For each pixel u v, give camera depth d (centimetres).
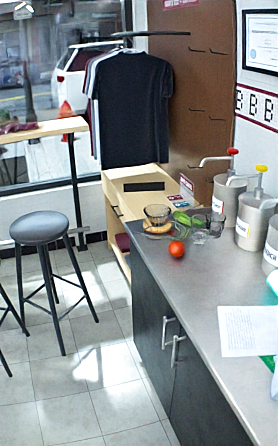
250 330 96.0
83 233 300.4
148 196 211.9
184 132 202.8
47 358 196.1
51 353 199.7
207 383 95.4
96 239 306.3
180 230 147.7
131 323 221.6
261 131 135.2
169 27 187.8
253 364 84.8
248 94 136.9
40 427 152.9
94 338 210.8
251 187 151.4
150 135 210.6
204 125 177.3
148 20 215.0
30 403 166.4
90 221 296.9
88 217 294.6
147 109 200.5
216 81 155.2
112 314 229.6
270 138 130.4
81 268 275.5
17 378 181.5
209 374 93.2
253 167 146.7
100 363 193.0
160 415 159.7
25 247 289.4
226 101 151.4
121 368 189.3
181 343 113.5
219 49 144.8
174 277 120.6
